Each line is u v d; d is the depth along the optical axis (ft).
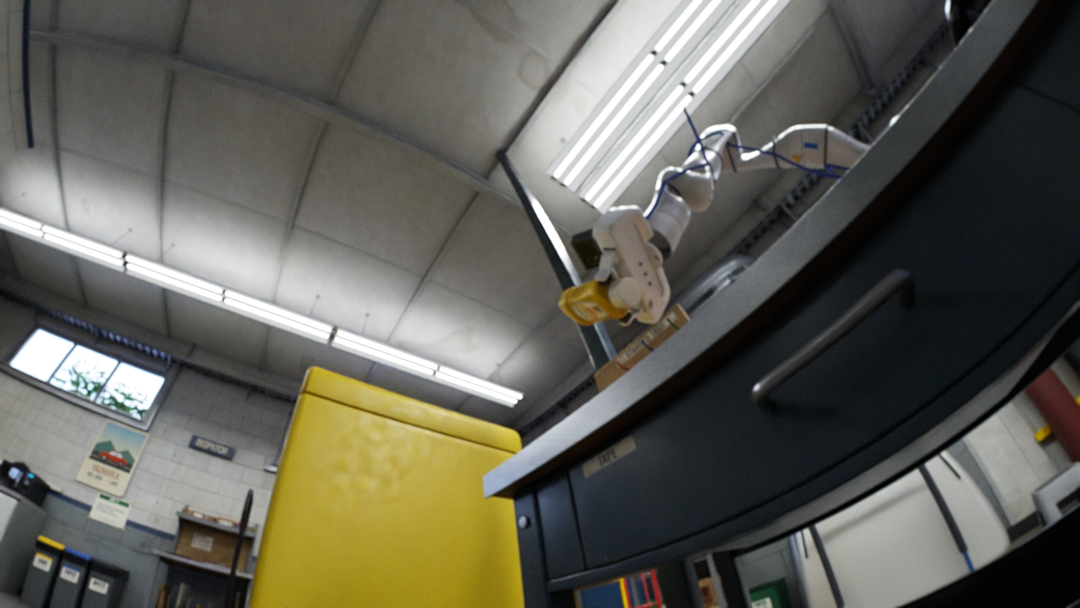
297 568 2.100
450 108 7.470
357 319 12.912
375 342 11.742
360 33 5.715
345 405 3.254
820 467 0.431
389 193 9.260
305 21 5.398
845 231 0.425
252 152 7.808
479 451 3.771
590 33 5.821
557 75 6.739
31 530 5.627
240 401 13.312
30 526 5.594
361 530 2.548
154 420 10.665
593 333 3.231
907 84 3.412
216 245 9.928
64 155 6.147
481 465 3.658
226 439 12.053
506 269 11.445
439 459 3.416
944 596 0.472
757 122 6.824
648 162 6.975
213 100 6.449
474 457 3.678
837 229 0.426
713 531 0.588
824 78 5.135
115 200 7.886
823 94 5.516
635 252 1.448
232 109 6.763
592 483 0.941
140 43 4.656
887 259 0.364
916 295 0.310
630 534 0.766
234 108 6.755
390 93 7.080
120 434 9.511
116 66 4.863
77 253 7.497
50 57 3.701
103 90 5.211
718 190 8.766
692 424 0.721
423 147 8.057
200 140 7.211
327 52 6.087
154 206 8.415
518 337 13.906
